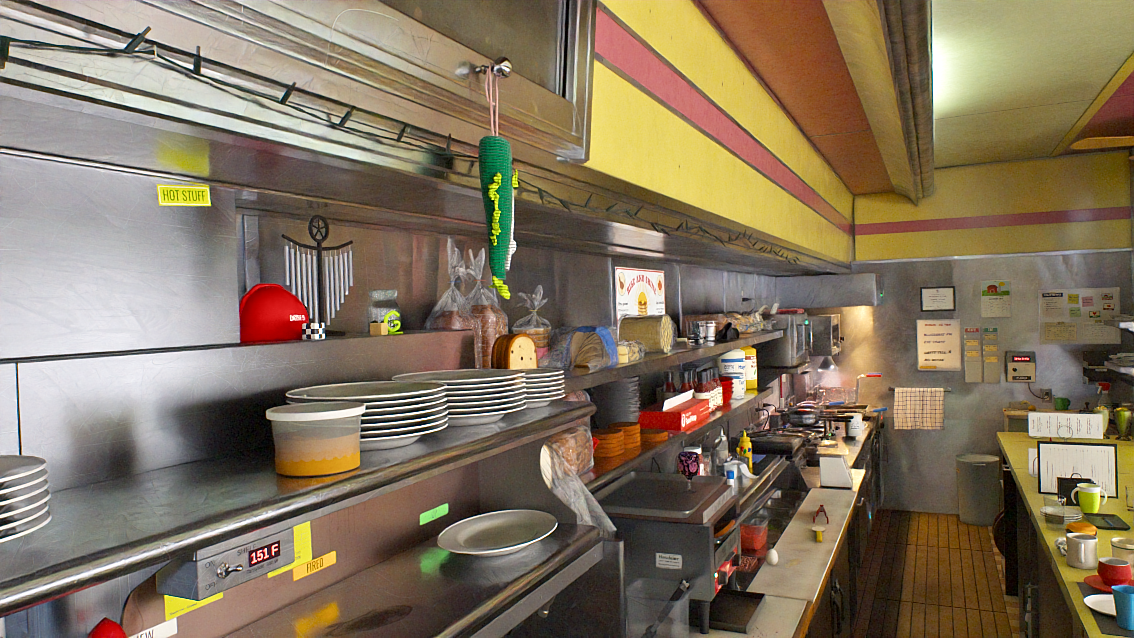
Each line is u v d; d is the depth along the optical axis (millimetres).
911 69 2908
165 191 1064
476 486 1698
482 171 1181
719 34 2588
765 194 3424
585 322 2790
